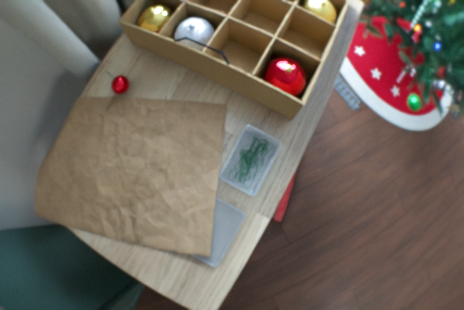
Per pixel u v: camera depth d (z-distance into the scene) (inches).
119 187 16.59
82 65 17.96
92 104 17.28
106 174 16.70
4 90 15.48
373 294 41.85
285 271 42.92
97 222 16.28
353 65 47.35
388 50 45.63
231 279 15.88
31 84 18.54
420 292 41.33
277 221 44.04
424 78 30.07
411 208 43.93
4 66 14.47
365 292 41.99
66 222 16.23
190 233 15.81
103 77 17.63
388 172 44.90
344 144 45.60
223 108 17.12
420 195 44.22
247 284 42.69
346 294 42.08
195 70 17.35
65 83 23.80
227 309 42.08
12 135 18.60
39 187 16.59
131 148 16.90
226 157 16.84
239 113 17.19
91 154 16.87
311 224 43.91
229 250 16.13
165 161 16.79
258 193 16.56
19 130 19.43
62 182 16.63
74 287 22.00
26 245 21.85
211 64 15.11
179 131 17.02
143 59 17.75
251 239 16.20
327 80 17.48
